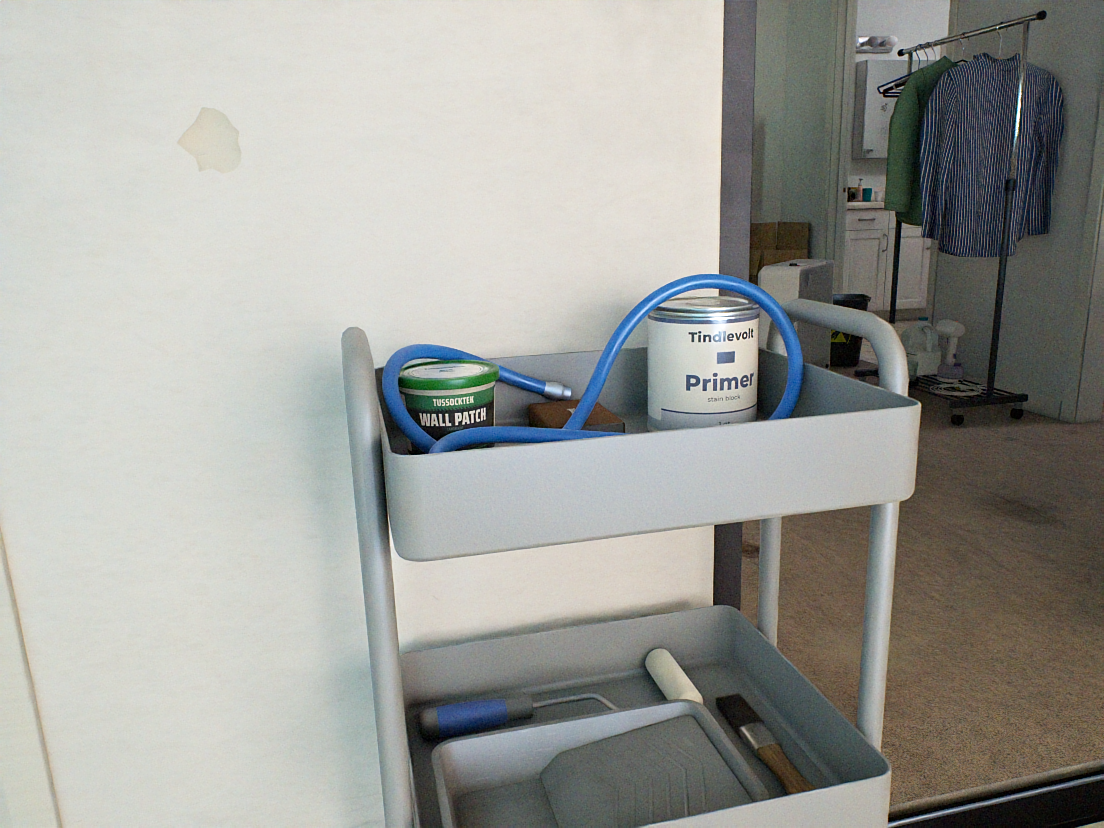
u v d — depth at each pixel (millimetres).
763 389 873
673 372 795
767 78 5399
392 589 620
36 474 826
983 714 1596
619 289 926
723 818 668
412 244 862
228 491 875
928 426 3515
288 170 817
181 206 802
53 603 859
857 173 6437
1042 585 2099
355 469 589
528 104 857
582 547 989
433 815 773
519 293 900
